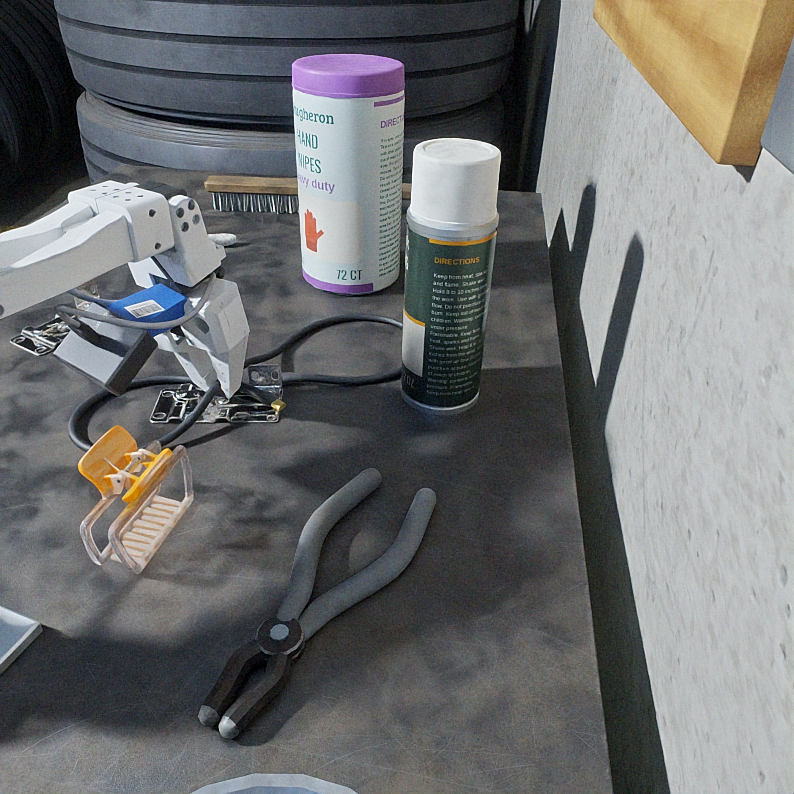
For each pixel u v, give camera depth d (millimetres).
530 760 330
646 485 438
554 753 333
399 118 651
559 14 1392
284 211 924
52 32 3298
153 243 410
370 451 517
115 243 392
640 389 475
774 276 281
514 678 365
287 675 355
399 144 666
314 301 713
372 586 401
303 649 371
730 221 336
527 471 502
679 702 342
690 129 355
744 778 265
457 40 1263
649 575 413
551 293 742
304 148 654
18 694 351
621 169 614
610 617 497
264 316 684
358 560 429
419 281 500
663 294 441
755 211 307
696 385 362
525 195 1002
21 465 494
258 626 388
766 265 290
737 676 280
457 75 1304
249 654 359
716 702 298
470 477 495
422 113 1314
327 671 366
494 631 389
